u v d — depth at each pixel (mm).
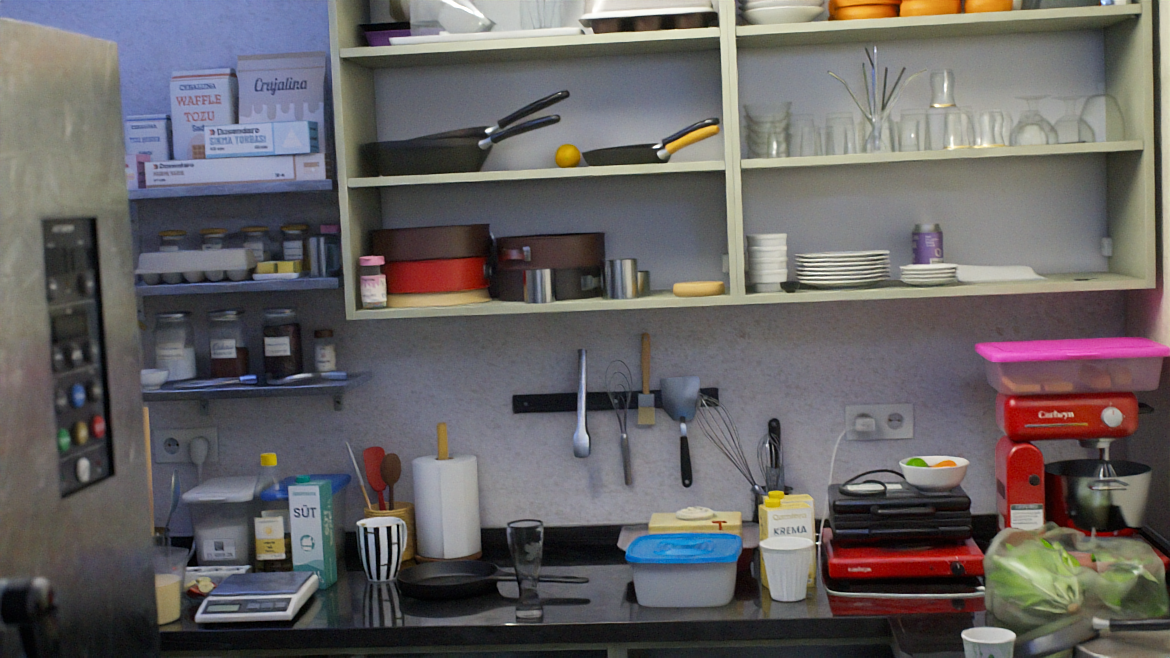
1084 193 3464
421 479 3502
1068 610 2789
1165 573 3138
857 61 3482
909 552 3168
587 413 3618
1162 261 3167
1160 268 3184
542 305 3272
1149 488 3127
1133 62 3193
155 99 3642
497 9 3543
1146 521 3369
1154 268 3153
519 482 3647
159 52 3631
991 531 3537
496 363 3626
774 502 3148
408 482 3671
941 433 3549
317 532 3316
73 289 1670
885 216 3508
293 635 3030
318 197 3629
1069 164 3461
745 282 3549
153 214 3668
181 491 3723
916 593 3075
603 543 3620
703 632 2957
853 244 3519
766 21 3222
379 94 3585
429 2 3380
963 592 3066
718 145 3527
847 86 3278
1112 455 3519
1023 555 2902
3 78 1515
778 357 3567
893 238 3510
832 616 2939
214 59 3621
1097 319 3495
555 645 3007
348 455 3678
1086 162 3458
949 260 3504
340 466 3682
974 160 3479
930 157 3177
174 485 3241
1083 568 3096
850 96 3491
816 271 3275
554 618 3016
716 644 2978
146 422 3308
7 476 1494
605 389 3609
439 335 3632
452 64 3561
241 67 3536
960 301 3518
